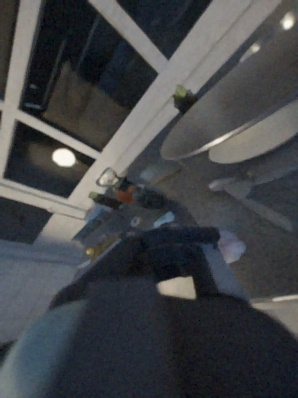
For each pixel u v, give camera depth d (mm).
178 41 2114
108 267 63
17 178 2170
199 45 481
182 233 91
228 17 440
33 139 3599
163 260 96
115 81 3628
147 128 684
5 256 1407
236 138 256
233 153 263
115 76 3555
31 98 2917
